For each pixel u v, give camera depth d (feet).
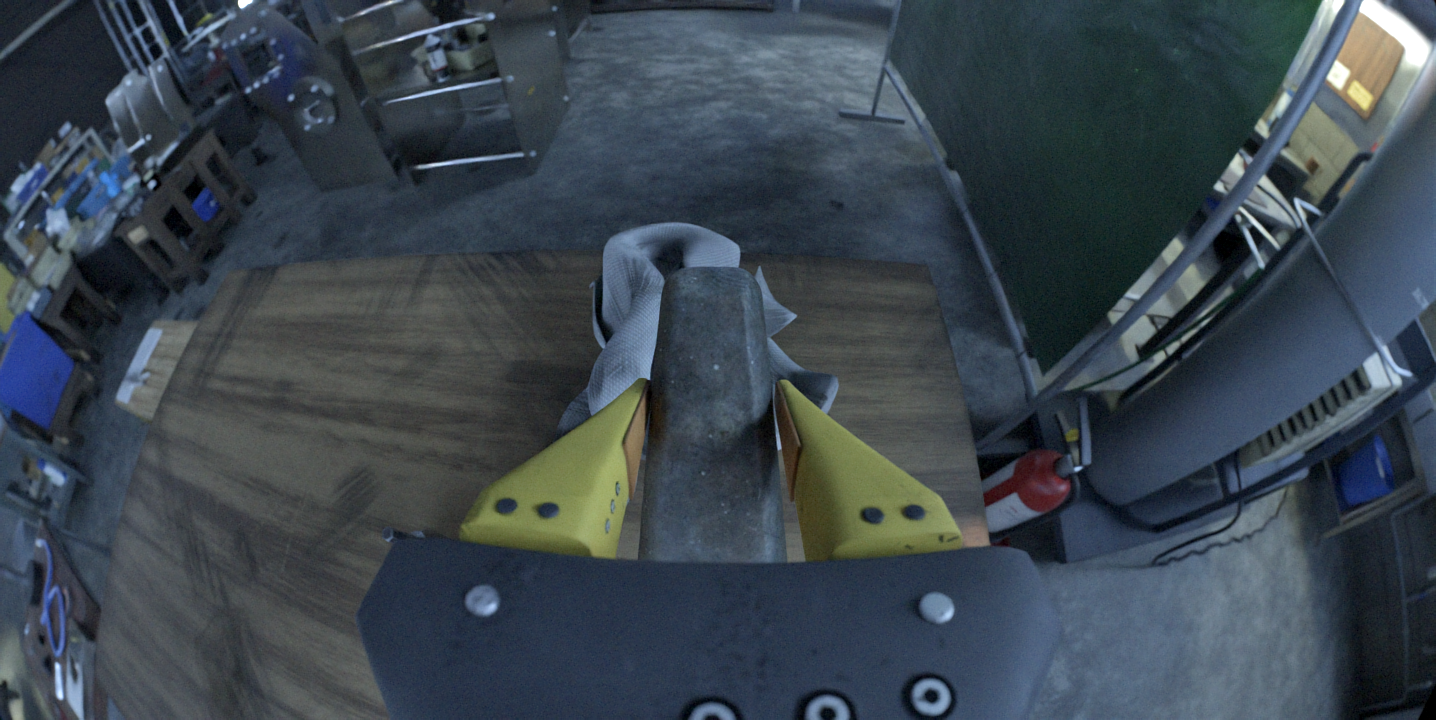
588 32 9.492
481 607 0.191
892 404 1.049
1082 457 2.062
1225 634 2.211
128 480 3.081
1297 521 2.591
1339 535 2.166
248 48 7.719
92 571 2.098
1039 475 2.337
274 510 0.857
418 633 0.173
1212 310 2.072
